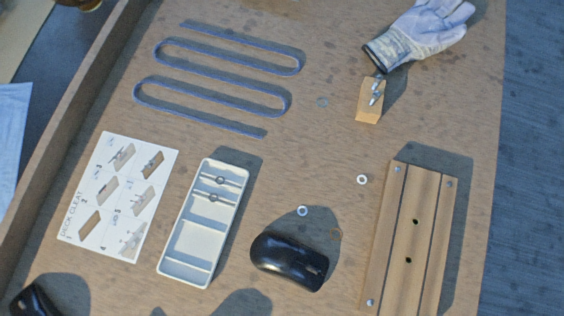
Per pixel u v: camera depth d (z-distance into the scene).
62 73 0.811
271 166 0.647
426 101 0.702
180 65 0.702
